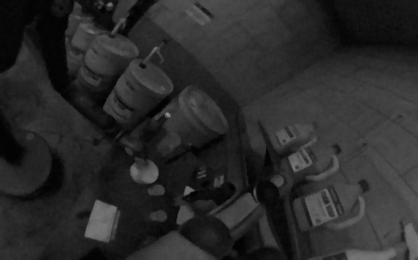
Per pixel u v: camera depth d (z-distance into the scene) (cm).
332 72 82.6
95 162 103.0
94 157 104.7
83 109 36.2
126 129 130.8
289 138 50.6
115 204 36.8
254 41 113.6
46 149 53.6
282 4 82.4
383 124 30.8
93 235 23.2
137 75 96.8
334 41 91.1
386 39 36.9
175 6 96.4
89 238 21.6
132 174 49.0
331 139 52.4
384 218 13.3
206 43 120.9
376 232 12.6
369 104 41.8
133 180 49.3
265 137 54.8
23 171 32.9
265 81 137.2
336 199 21.2
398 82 27.7
